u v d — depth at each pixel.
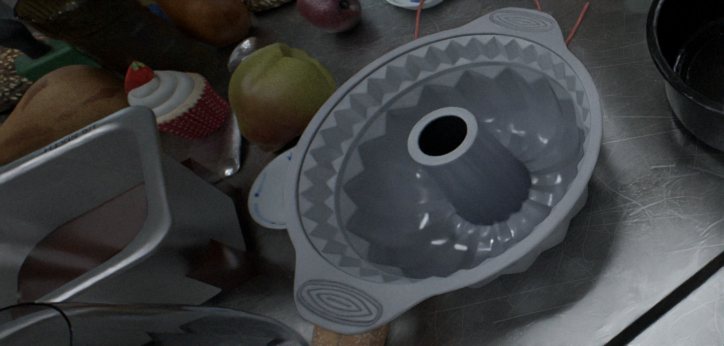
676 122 0.450
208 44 0.535
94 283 0.299
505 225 0.400
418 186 0.424
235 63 0.528
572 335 0.358
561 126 0.436
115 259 0.306
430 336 0.365
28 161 0.354
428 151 0.363
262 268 0.405
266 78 0.411
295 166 0.339
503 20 0.400
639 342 0.304
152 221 0.318
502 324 0.366
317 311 0.284
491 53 0.407
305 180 0.338
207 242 0.367
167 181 0.338
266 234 0.421
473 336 0.363
